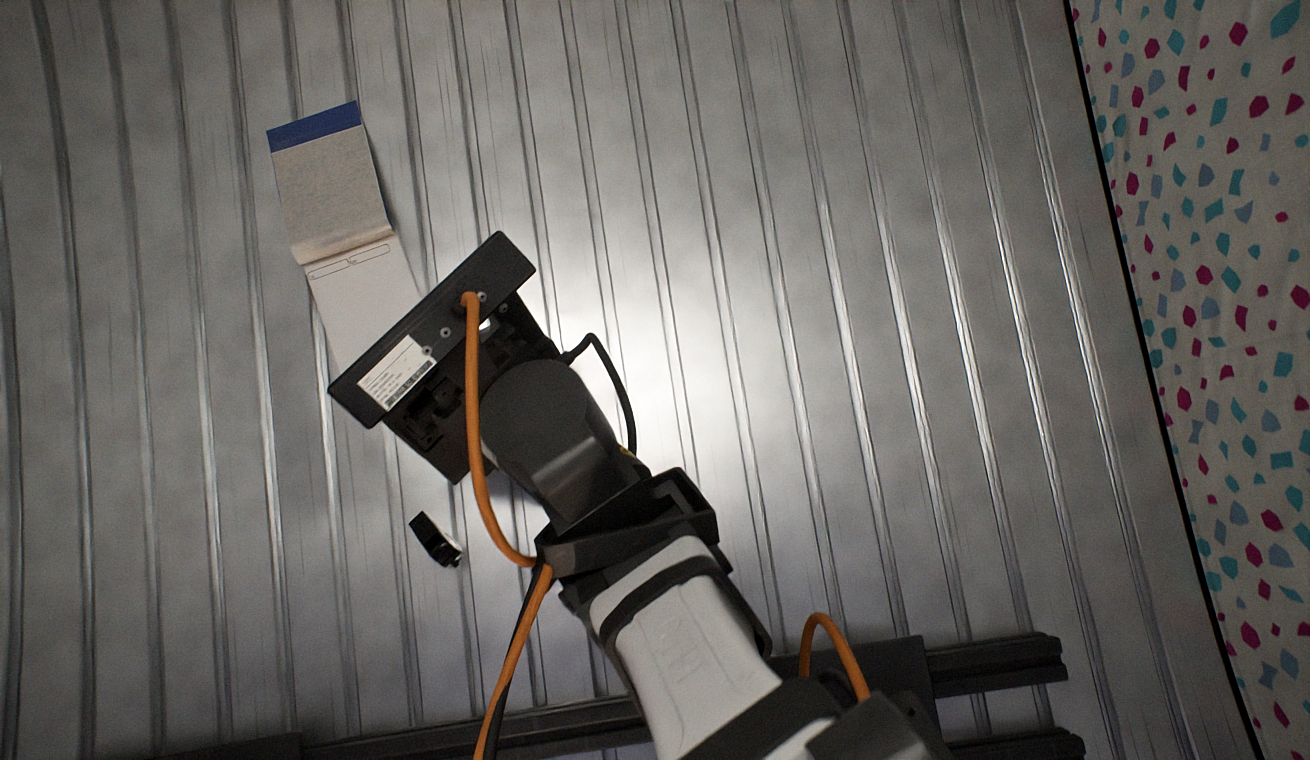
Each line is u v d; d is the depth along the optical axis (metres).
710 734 0.259
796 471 0.659
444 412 0.497
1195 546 1.372
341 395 0.432
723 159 0.695
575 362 0.671
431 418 0.490
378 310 0.670
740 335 0.674
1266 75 0.532
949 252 0.691
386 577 0.647
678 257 0.683
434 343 0.446
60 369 0.669
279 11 0.712
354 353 0.665
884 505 0.655
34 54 0.705
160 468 0.658
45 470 0.658
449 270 0.681
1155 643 0.651
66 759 0.629
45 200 0.688
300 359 0.670
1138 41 0.636
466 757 0.600
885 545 0.663
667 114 0.700
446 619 0.642
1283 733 0.608
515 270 0.459
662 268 0.694
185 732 0.631
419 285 0.679
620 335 0.674
